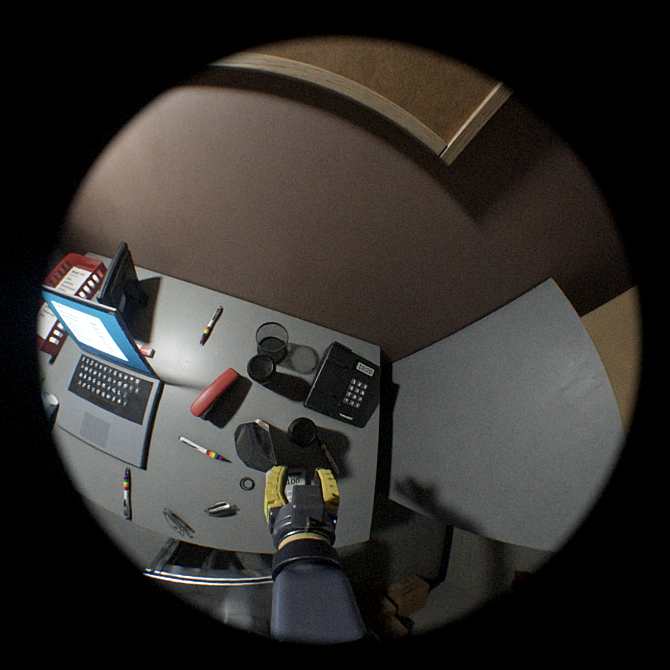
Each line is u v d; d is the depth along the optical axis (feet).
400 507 3.268
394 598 1.425
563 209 0.335
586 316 0.521
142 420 0.682
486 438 0.970
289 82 0.217
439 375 1.677
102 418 0.482
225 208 0.741
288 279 1.289
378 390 1.806
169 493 0.590
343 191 0.681
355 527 1.026
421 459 1.471
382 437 2.187
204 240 0.931
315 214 0.808
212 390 0.959
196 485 0.726
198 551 1.170
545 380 0.684
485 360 1.215
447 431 1.342
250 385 1.257
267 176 0.605
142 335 0.918
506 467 0.719
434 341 1.881
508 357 1.013
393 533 2.816
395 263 1.049
